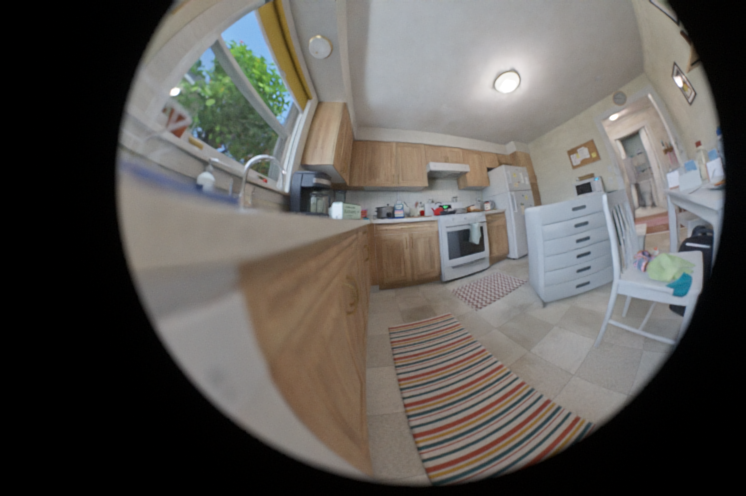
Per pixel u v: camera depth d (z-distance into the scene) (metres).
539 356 0.308
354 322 0.425
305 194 0.882
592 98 1.263
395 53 1.084
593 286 0.566
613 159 1.185
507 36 0.852
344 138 1.480
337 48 0.758
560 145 2.190
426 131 2.480
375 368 0.407
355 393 0.151
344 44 0.834
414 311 1.027
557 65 0.994
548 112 1.836
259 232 0.076
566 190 2.092
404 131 2.360
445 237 1.722
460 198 2.702
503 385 0.226
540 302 0.766
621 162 1.600
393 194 2.354
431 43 1.004
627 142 2.030
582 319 0.377
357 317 0.500
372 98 1.627
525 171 2.470
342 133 1.376
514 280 1.285
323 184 0.904
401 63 1.201
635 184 1.777
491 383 0.258
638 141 1.616
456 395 0.233
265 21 0.251
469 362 0.425
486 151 2.823
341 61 0.885
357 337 0.401
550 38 0.730
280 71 0.538
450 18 0.767
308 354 0.103
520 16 0.633
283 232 0.111
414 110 1.933
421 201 2.461
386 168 2.115
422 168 2.287
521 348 0.416
